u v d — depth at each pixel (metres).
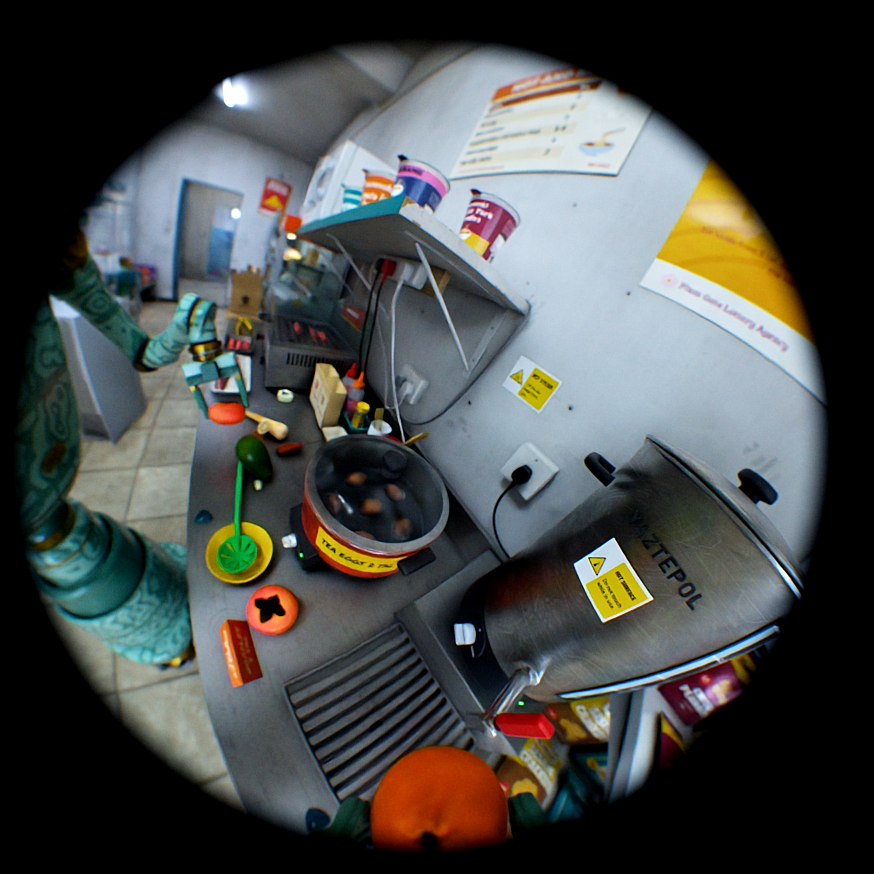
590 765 0.205
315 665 0.261
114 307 0.244
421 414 0.696
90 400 0.678
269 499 0.448
